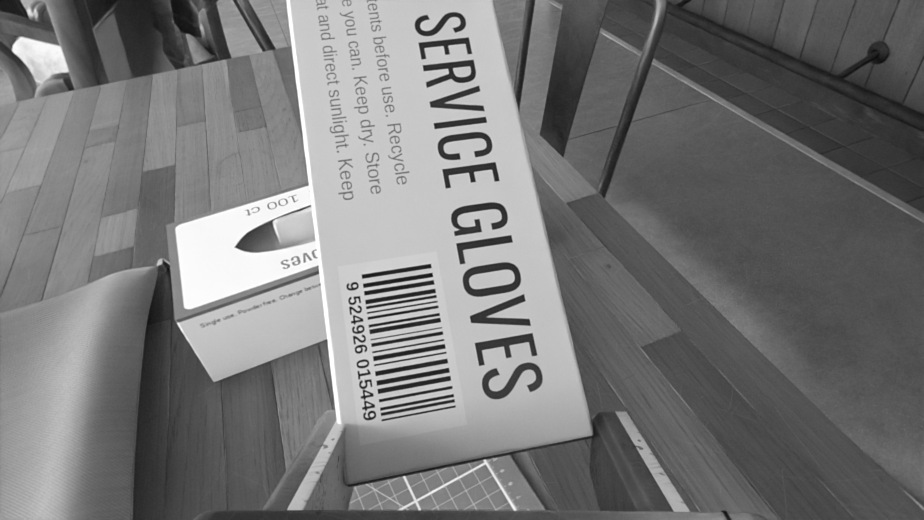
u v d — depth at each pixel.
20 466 0.396
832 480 0.348
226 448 0.399
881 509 0.333
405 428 0.149
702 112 2.223
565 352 0.158
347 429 0.147
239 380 0.443
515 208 0.169
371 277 0.159
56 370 0.450
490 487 0.359
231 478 0.382
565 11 1.005
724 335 0.436
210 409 0.425
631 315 0.459
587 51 0.967
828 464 0.355
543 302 0.161
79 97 0.884
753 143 2.029
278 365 0.451
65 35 1.060
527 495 0.353
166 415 0.424
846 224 1.667
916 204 1.708
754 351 0.423
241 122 0.776
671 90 2.381
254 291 0.413
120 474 0.360
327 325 0.155
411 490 0.362
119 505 0.345
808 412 0.383
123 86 0.903
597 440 0.150
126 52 1.282
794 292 1.487
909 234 1.614
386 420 0.149
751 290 1.505
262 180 0.660
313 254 0.439
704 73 2.472
